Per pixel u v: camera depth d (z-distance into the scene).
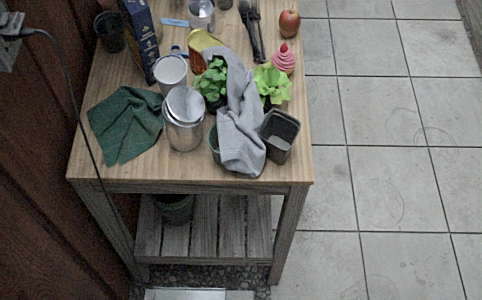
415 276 1.584
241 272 1.595
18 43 0.675
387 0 2.337
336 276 1.583
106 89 1.007
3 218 0.706
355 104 1.981
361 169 1.809
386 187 1.767
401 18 2.268
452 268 1.599
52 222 0.900
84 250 1.089
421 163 1.825
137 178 0.891
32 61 0.823
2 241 0.704
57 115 0.917
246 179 0.890
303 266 1.602
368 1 2.332
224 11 1.141
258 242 1.340
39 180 0.836
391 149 1.859
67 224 0.977
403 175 1.795
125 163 0.907
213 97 0.917
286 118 0.886
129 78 1.024
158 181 0.898
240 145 0.843
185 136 0.872
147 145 0.927
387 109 1.967
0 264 0.698
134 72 1.034
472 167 1.816
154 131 0.921
